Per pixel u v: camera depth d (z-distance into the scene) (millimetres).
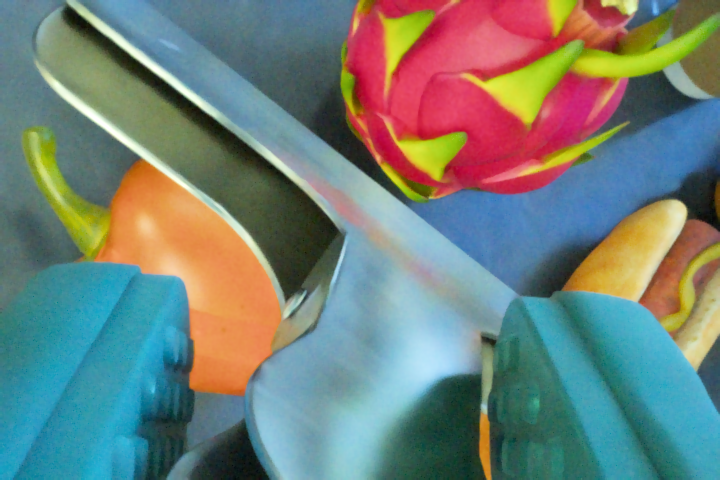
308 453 61
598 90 317
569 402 61
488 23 298
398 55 309
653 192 446
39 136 296
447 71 307
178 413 76
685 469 53
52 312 66
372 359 74
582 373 66
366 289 81
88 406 55
